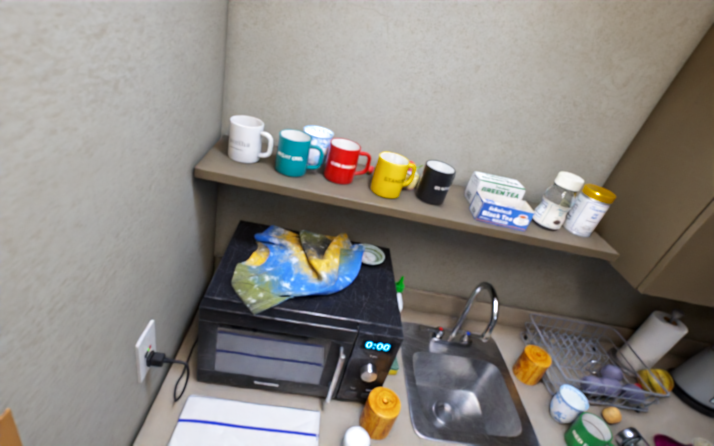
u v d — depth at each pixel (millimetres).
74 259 482
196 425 880
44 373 472
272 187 892
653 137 1031
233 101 1021
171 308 925
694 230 882
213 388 975
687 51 978
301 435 916
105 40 458
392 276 1093
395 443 966
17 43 340
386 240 1266
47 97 384
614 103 1041
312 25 929
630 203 1059
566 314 1460
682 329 1301
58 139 410
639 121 1069
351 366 948
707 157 886
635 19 937
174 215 817
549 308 1442
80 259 495
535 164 1132
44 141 391
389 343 906
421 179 989
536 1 911
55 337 477
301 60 970
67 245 462
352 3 906
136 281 685
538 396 1207
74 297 499
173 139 727
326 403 1014
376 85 1006
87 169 471
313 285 960
